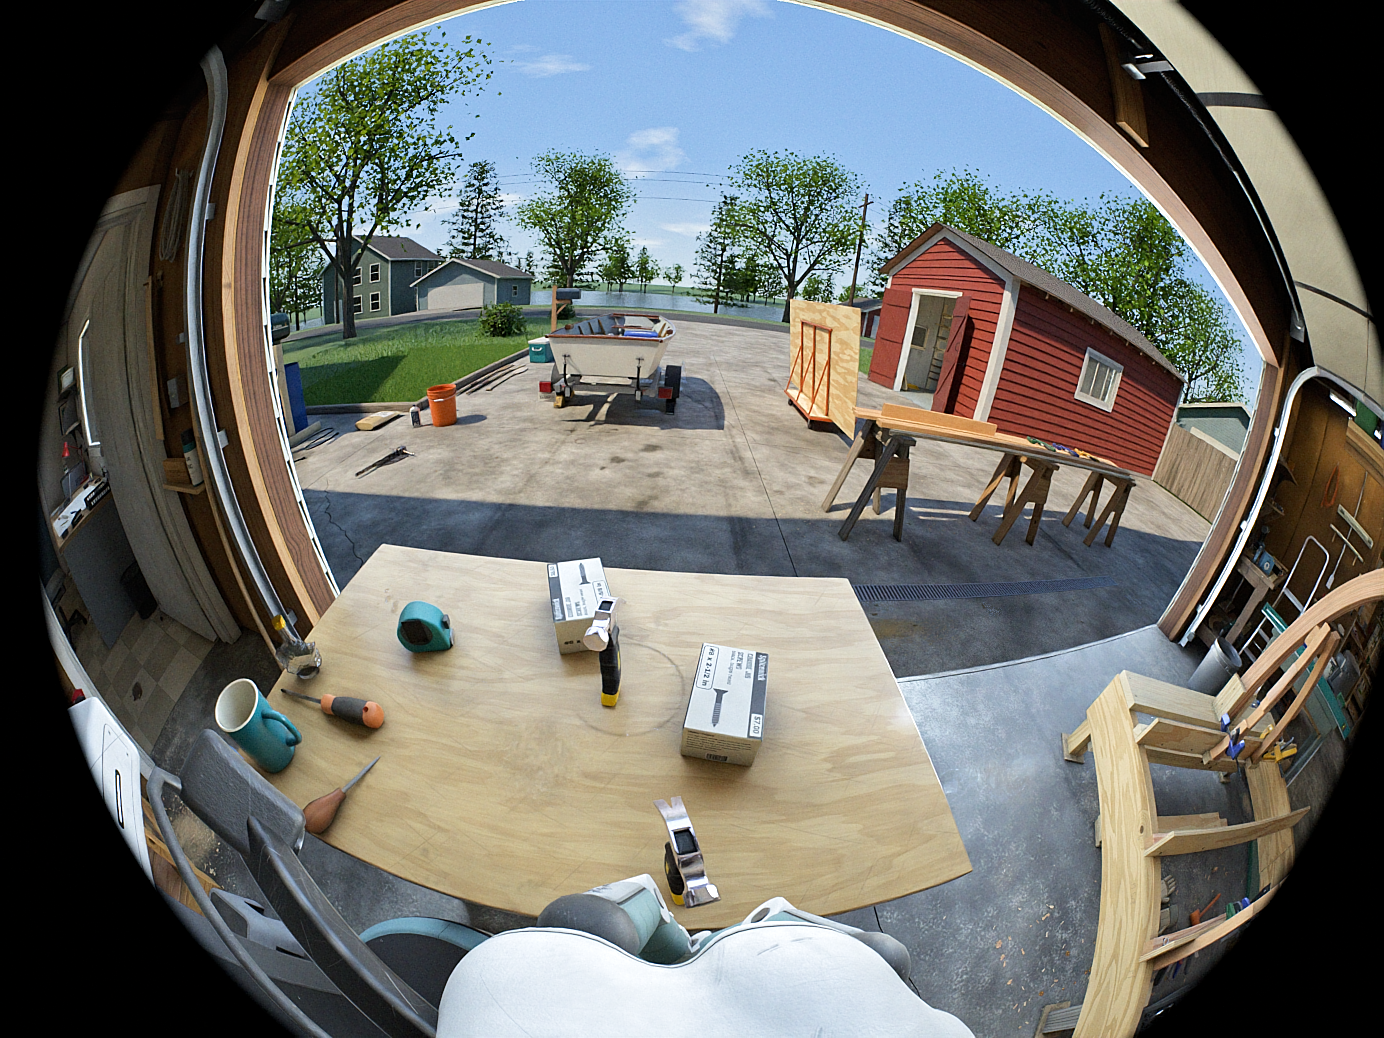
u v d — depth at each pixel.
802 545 2.429
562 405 4.300
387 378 4.995
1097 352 4.742
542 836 0.304
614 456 3.261
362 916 0.426
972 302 5.250
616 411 4.319
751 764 0.411
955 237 5.394
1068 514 3.163
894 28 0.471
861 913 0.738
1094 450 5.671
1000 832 0.907
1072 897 0.581
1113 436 5.560
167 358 0.453
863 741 0.450
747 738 0.386
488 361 6.188
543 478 2.798
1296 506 0.965
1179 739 0.644
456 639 0.506
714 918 0.255
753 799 0.377
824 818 0.358
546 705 0.449
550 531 2.248
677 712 0.472
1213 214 0.443
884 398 6.916
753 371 7.338
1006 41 0.358
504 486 2.631
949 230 5.278
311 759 0.270
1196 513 4.815
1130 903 0.322
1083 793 0.953
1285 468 0.849
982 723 1.347
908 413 2.456
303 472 2.402
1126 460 5.839
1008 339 4.689
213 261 0.379
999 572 2.365
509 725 0.412
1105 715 1.009
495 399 4.402
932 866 0.293
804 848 0.326
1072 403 5.213
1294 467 0.983
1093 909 0.493
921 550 2.518
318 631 0.434
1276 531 1.221
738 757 0.406
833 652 0.587
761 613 0.650
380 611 0.510
